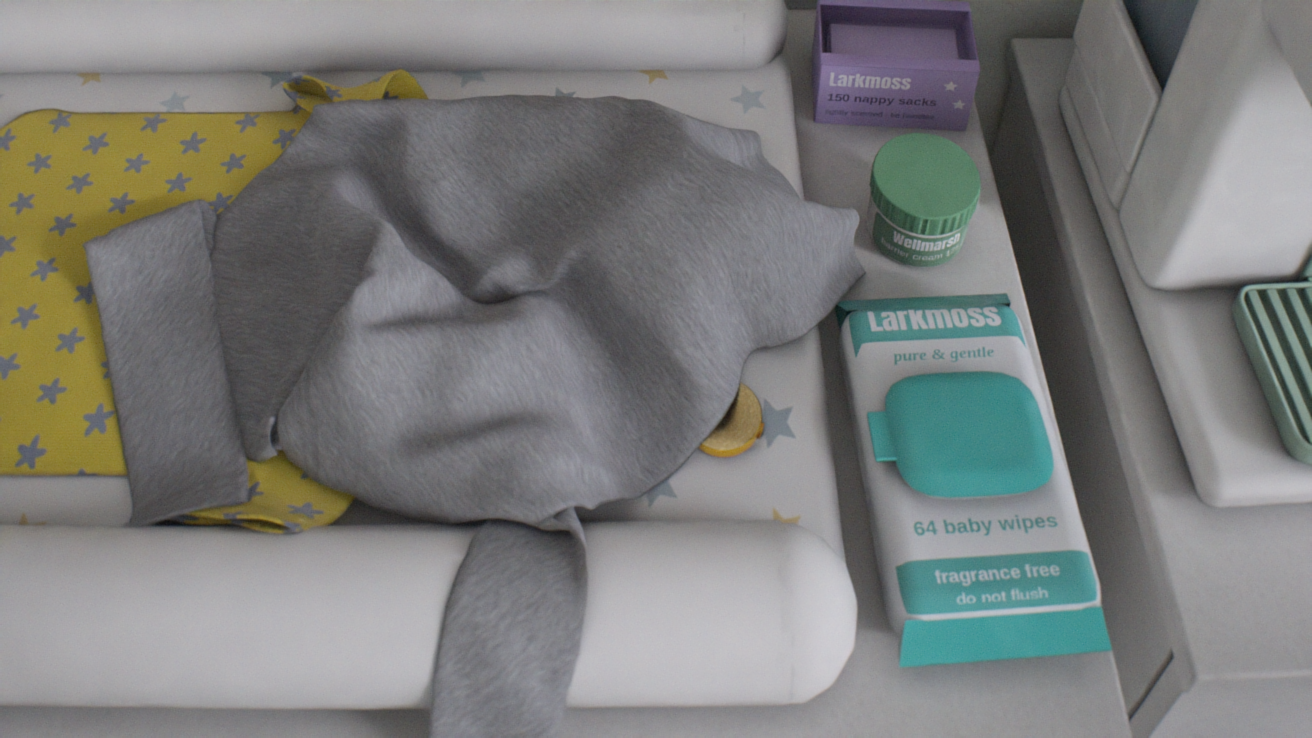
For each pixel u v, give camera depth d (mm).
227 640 544
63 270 718
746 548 569
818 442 653
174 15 818
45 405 658
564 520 564
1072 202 842
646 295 663
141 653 543
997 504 621
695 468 641
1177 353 727
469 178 732
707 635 547
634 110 752
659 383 656
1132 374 751
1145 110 741
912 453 625
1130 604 744
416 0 824
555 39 824
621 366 672
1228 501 676
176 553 565
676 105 817
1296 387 689
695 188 686
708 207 678
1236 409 702
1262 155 672
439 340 633
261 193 743
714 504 628
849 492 665
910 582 595
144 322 689
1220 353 727
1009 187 992
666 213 676
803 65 887
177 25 819
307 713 587
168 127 795
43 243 731
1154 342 740
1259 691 676
